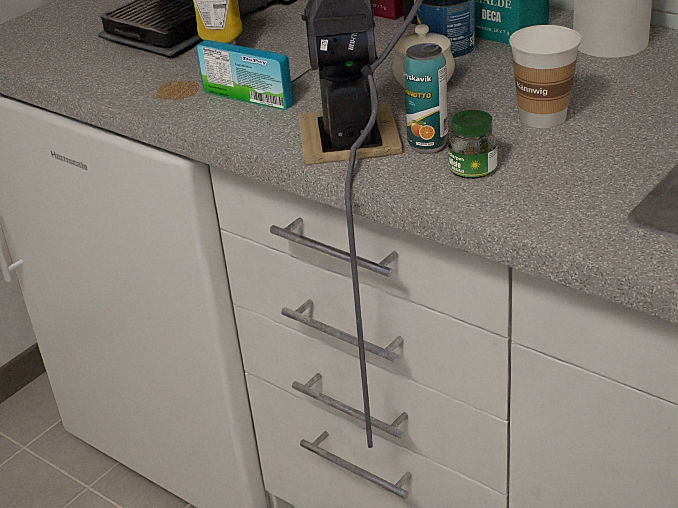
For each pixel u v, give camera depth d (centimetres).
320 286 152.1
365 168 134.9
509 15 159.6
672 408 122.4
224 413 179.3
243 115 150.1
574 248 116.7
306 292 154.9
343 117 134.5
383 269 135.2
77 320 196.0
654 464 128.6
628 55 155.5
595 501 138.5
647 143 134.2
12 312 237.4
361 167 135.2
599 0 151.4
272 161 138.6
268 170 139.9
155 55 170.2
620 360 123.6
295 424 174.7
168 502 212.2
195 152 147.9
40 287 198.7
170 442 197.2
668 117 139.3
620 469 132.6
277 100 149.9
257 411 180.2
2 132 178.6
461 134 127.8
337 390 162.4
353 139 136.2
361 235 141.0
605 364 125.4
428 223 126.3
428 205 126.5
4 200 190.3
